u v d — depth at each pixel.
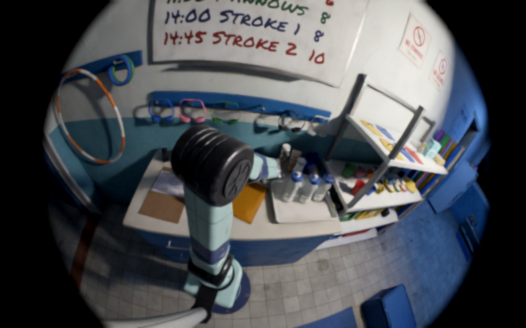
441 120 0.936
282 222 0.691
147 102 0.671
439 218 2.188
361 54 0.614
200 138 0.193
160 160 0.830
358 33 0.523
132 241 1.078
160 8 0.354
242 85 0.713
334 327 0.874
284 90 0.754
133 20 0.351
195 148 0.185
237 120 0.765
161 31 0.435
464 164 1.605
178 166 0.193
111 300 0.592
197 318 0.277
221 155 0.178
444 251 1.519
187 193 0.228
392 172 1.238
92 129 0.661
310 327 0.881
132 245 1.052
